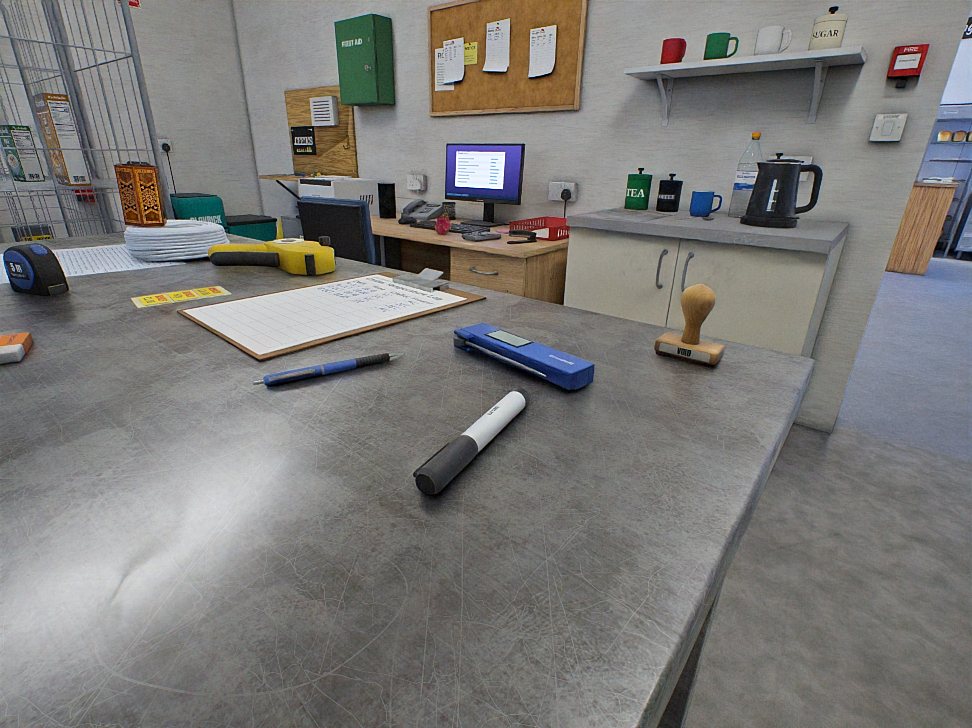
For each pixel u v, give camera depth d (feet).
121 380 1.446
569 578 0.793
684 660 0.766
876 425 7.258
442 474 0.967
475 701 0.612
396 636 0.693
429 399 1.364
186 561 0.814
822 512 5.446
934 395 8.221
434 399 1.364
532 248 6.831
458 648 0.678
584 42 7.569
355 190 10.069
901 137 5.700
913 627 4.118
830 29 5.430
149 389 1.395
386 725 0.585
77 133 5.310
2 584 0.765
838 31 5.427
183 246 2.947
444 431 1.208
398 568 0.807
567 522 0.914
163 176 5.992
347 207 7.228
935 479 6.044
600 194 8.130
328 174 12.270
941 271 17.572
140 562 0.810
